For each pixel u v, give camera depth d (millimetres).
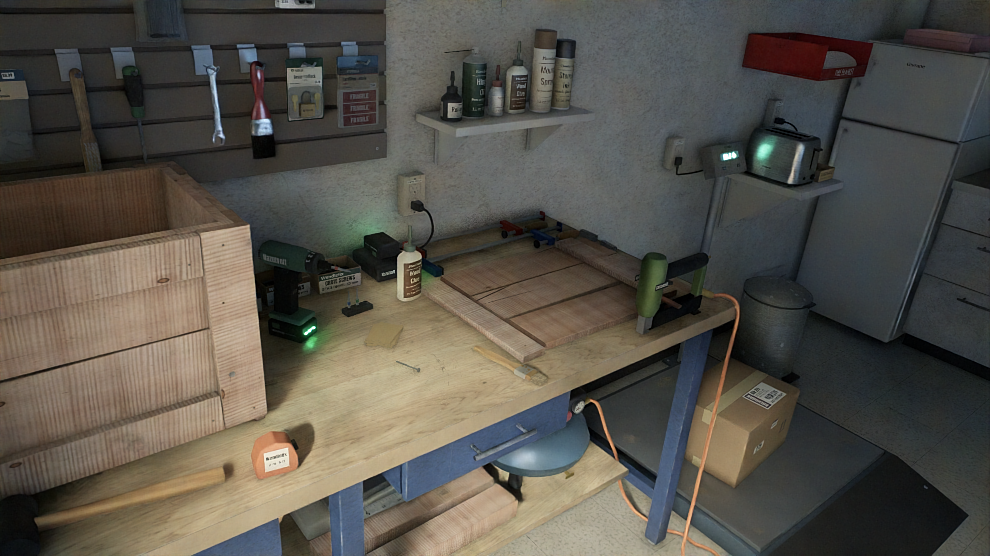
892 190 3371
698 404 2458
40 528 1020
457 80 2015
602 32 2299
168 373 1169
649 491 2252
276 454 1169
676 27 2516
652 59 2501
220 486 1157
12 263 964
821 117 3431
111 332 1084
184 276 1104
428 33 1898
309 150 1784
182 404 1195
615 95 2452
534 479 2212
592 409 2813
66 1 1351
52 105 1401
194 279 1135
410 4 1832
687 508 2378
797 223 3703
